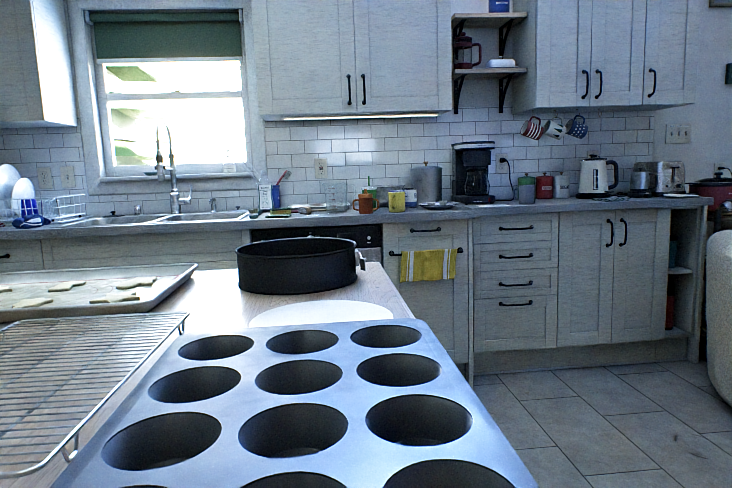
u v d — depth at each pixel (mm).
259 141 2849
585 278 2657
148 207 2846
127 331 650
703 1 2981
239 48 2824
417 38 2535
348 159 2912
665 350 2822
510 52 2918
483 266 2588
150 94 2835
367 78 2532
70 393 515
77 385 534
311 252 1108
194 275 1089
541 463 1916
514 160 3004
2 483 366
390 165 2940
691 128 3077
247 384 439
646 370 2718
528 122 2727
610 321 2696
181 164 2903
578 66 2622
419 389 418
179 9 2734
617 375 2669
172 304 853
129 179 2791
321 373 487
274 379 478
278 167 2882
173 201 2737
